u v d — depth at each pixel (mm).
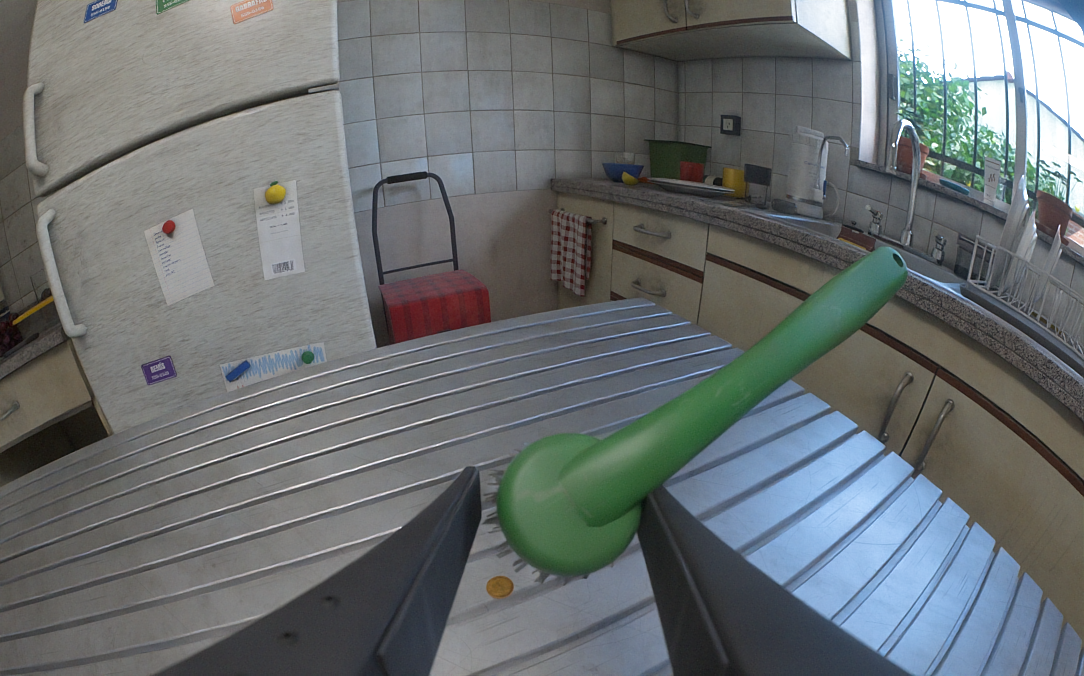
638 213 1082
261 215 591
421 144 1144
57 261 420
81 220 413
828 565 292
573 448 126
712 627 64
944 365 475
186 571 306
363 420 479
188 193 504
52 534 323
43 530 326
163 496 382
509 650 264
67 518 346
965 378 441
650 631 269
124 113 353
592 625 277
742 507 352
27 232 627
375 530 349
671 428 121
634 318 693
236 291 643
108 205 431
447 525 105
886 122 744
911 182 639
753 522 337
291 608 67
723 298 923
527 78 1117
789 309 761
